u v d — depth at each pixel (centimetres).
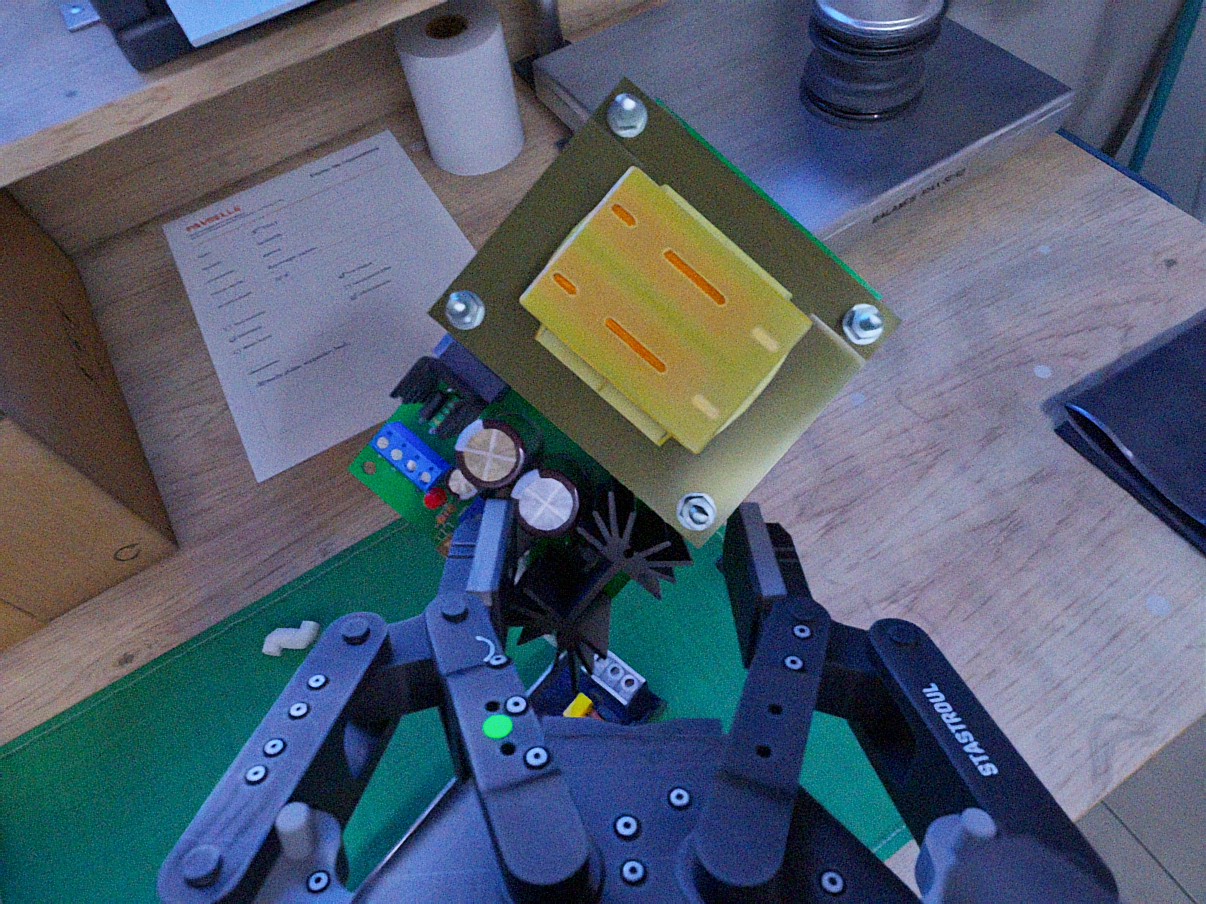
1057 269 53.9
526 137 67.0
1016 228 56.3
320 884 11.4
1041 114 56.2
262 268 61.2
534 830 10.6
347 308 58.0
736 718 12.7
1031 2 114.4
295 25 38.7
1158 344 49.8
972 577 42.9
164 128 61.3
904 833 36.5
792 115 57.8
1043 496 45.0
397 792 39.5
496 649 14.6
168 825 39.6
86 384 48.8
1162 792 113.1
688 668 41.5
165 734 42.2
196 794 40.3
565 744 12.9
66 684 44.4
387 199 64.3
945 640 41.2
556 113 65.5
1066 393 48.5
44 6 42.2
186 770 41.0
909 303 53.5
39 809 40.6
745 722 12.6
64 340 49.6
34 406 39.3
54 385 43.5
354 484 49.8
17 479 38.4
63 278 57.3
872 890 10.8
